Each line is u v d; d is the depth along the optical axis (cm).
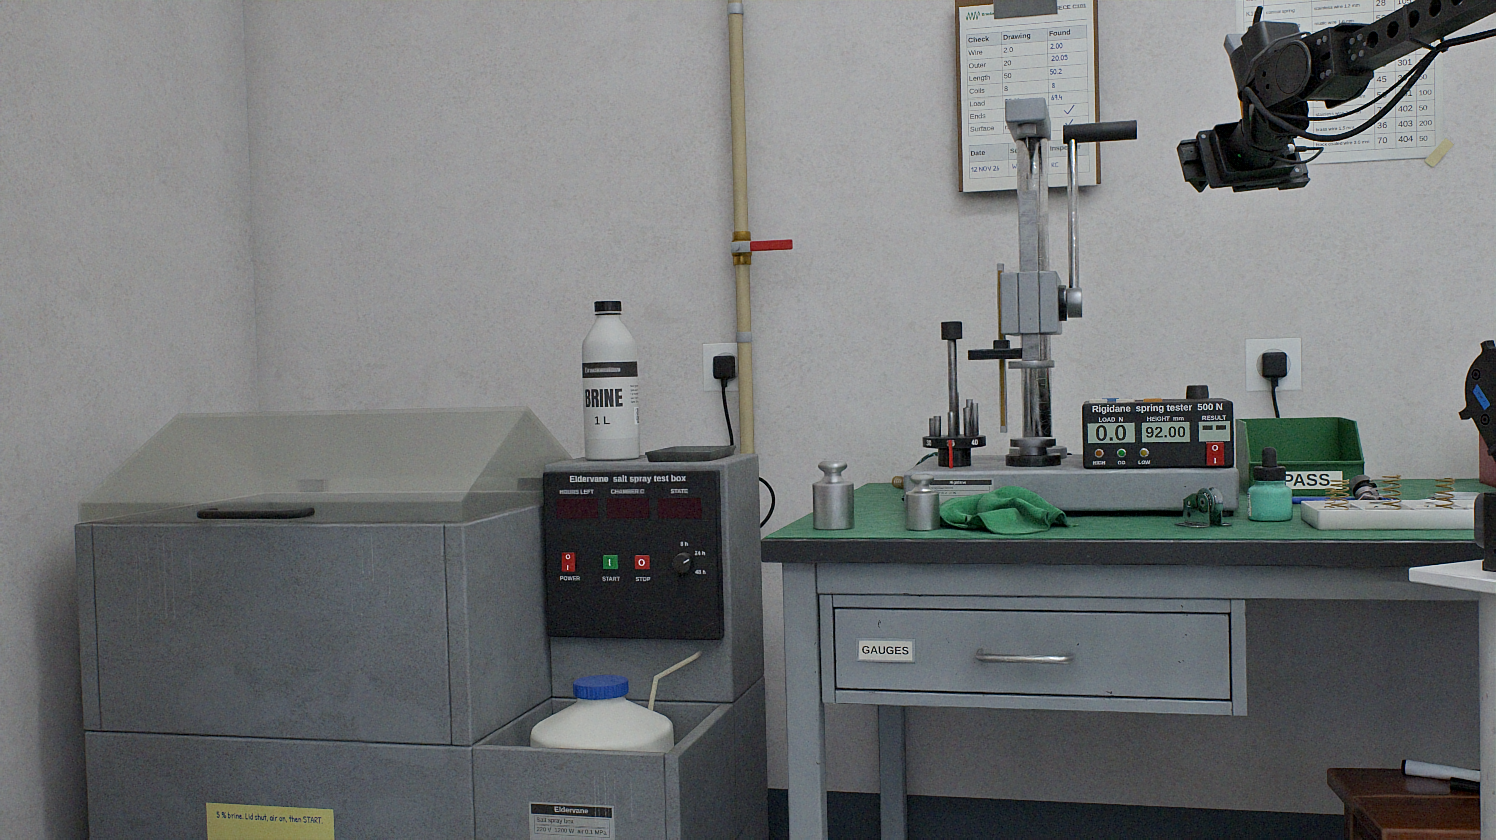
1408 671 220.2
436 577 190.7
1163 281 226.5
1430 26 128.2
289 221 263.4
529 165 251.5
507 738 201.8
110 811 204.6
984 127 229.4
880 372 238.0
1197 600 157.1
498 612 199.6
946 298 234.9
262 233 264.8
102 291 225.5
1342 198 219.6
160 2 240.7
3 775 203.7
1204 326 225.3
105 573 203.1
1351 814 183.0
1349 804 176.7
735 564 213.1
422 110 256.0
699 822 192.3
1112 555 156.1
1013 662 158.6
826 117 238.4
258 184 264.6
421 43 255.5
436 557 190.5
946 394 235.5
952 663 163.9
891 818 233.7
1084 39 225.1
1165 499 174.3
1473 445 216.6
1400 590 151.5
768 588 244.3
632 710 197.1
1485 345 120.1
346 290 261.2
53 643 213.7
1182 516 175.2
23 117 209.7
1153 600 158.2
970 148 230.1
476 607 192.8
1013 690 162.3
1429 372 217.7
